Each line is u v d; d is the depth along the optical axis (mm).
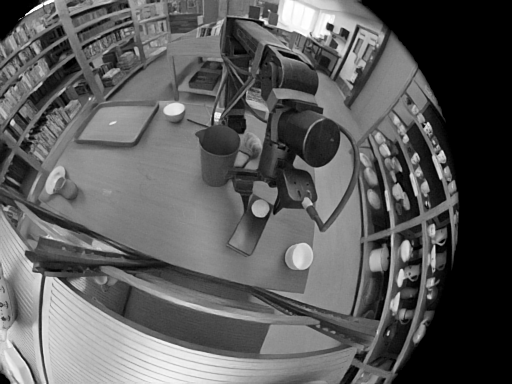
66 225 775
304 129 132
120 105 686
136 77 2105
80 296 169
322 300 993
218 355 146
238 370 133
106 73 1664
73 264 253
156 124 631
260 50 153
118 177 547
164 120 638
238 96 244
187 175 542
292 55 135
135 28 1343
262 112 1688
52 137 1189
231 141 424
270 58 139
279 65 130
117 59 1747
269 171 235
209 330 516
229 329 516
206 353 147
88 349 137
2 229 195
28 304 146
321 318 247
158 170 552
